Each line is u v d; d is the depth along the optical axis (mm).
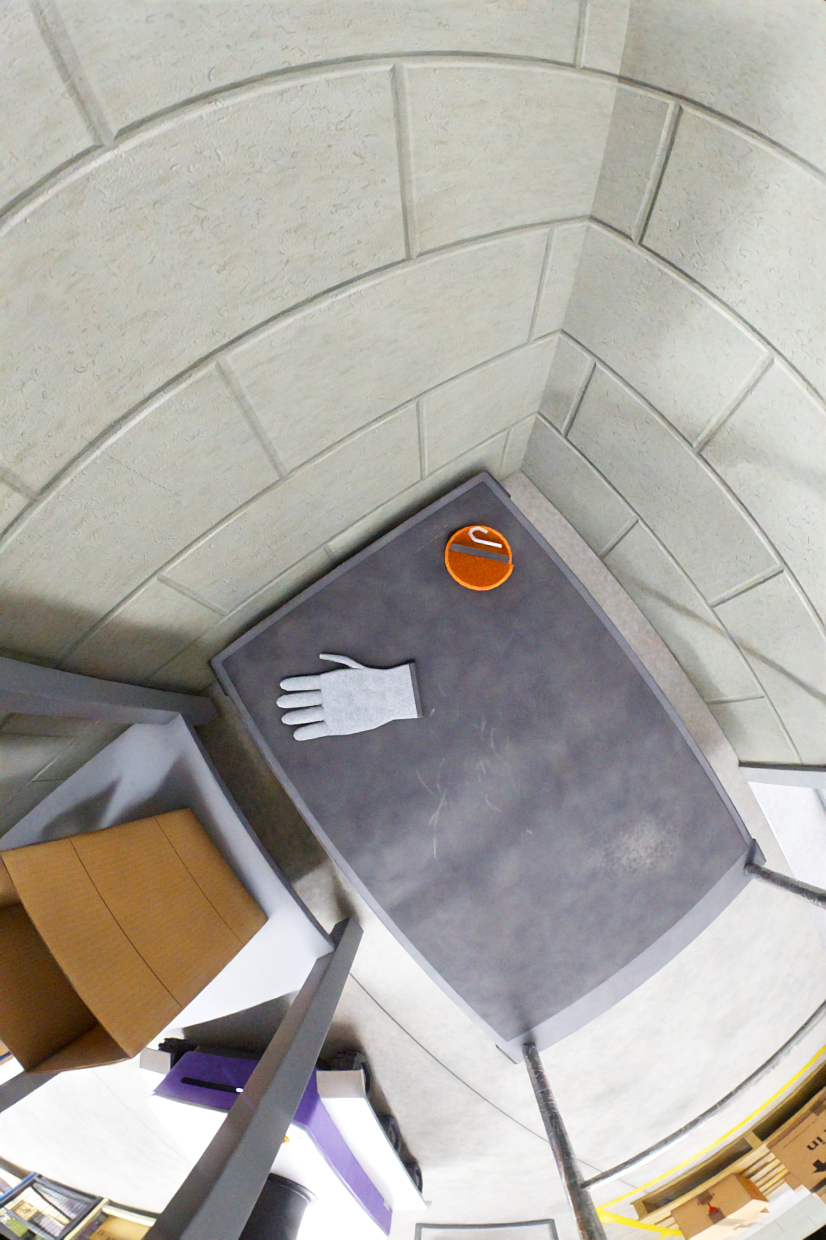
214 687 836
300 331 317
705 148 152
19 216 91
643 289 358
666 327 372
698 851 512
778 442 332
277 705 622
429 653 629
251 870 589
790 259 178
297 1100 224
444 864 546
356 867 552
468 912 523
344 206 224
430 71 127
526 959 493
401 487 677
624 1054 536
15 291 129
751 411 343
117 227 145
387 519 744
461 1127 501
